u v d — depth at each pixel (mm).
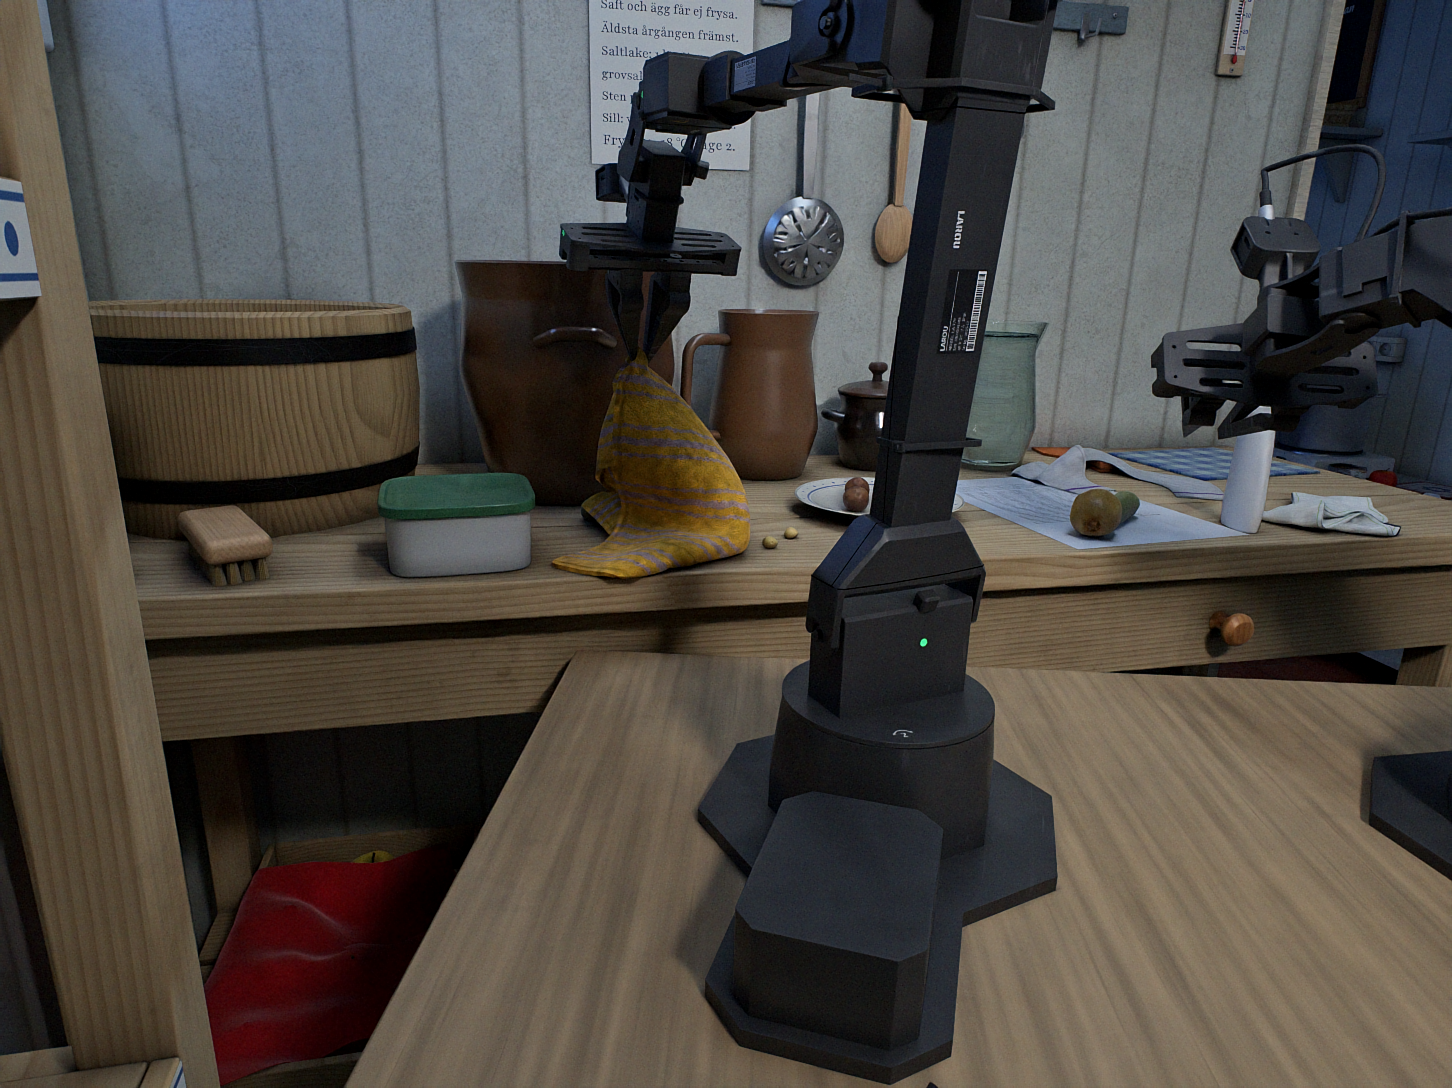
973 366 475
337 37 1052
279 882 1184
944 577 516
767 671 771
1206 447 1440
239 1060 916
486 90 1100
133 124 1034
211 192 1068
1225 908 492
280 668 780
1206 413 717
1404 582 995
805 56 461
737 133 1170
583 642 832
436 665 808
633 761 626
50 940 361
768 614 864
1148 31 1251
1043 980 439
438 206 1124
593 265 754
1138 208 1320
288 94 1057
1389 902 499
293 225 1096
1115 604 922
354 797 1317
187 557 804
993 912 482
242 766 1205
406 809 1340
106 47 1008
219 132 1053
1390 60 2793
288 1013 982
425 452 1203
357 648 789
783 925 392
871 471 1213
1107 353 1375
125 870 360
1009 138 432
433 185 1116
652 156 728
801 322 1095
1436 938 473
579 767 617
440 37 1074
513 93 1107
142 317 784
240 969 1023
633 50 1118
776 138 1186
